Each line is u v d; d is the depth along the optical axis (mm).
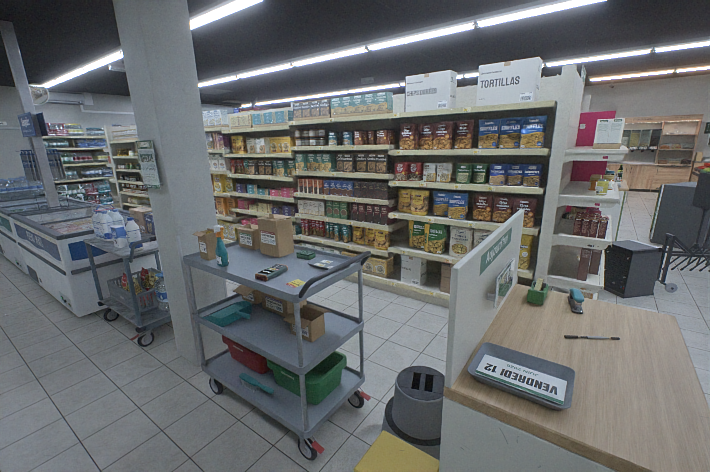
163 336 2868
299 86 8563
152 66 1932
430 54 5709
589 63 6768
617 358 993
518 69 2469
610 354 1012
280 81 7798
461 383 909
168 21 1967
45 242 3207
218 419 1983
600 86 9709
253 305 2162
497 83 2571
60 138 8310
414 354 2535
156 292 2818
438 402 1553
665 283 3468
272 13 3727
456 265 819
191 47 2092
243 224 4927
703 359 2391
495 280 1155
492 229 2795
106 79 7039
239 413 2023
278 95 10051
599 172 3124
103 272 3225
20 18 3673
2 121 7499
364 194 3548
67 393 2228
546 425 769
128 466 1706
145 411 2058
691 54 6229
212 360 2199
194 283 2328
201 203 2288
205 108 10996
